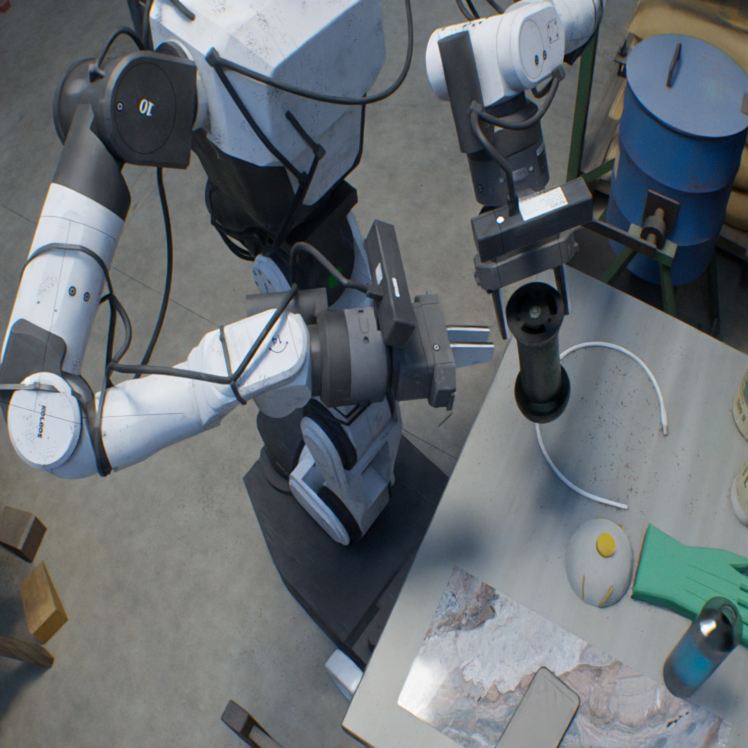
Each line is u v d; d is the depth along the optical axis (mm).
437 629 1007
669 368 1183
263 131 745
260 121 736
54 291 639
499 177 705
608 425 1140
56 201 638
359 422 1304
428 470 1841
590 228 1538
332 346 733
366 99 748
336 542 1765
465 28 674
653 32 1877
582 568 996
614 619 998
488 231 661
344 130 872
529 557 1049
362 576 1722
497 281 765
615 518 1068
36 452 626
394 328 675
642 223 1596
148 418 689
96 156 641
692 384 1167
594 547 994
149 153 668
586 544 1003
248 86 704
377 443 1433
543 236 671
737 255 2200
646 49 1487
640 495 1082
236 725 1134
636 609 1002
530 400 895
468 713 952
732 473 1088
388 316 683
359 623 1655
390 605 1663
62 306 644
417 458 1858
